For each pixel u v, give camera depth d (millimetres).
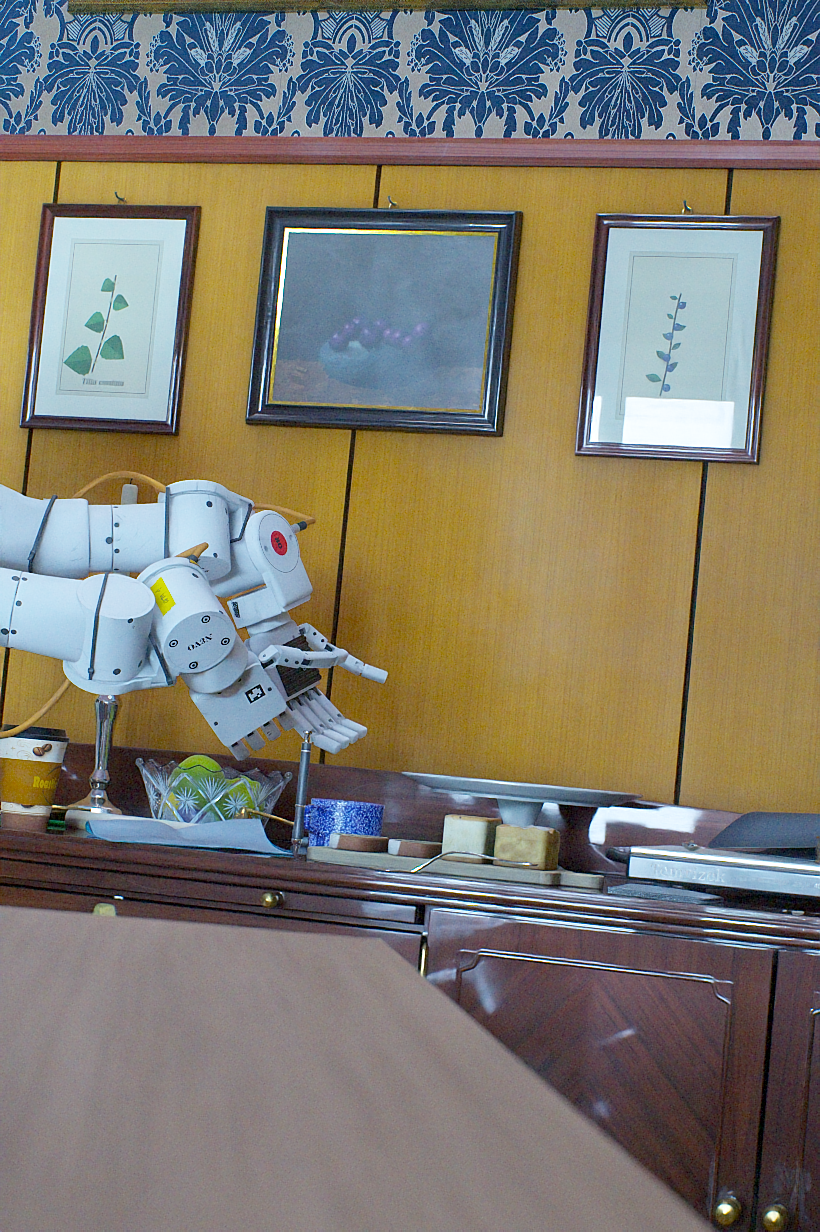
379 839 2581
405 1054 448
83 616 2262
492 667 3036
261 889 2527
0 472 3276
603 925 2432
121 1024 453
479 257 3088
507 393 3064
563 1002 2416
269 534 2665
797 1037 2342
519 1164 333
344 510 3120
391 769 3064
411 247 3118
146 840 2596
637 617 2985
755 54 3025
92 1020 455
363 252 3138
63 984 516
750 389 2964
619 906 2385
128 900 2574
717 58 3040
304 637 2732
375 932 2483
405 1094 393
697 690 2953
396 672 3075
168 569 2343
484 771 3026
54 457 3253
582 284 3047
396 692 3072
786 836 2610
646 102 3063
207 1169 306
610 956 2406
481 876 2499
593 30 3094
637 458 2998
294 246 3169
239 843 2702
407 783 3008
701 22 3050
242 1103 366
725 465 2969
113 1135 325
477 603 3050
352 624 3099
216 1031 456
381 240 3132
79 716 3205
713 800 2934
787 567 2933
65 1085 367
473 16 3146
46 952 588
